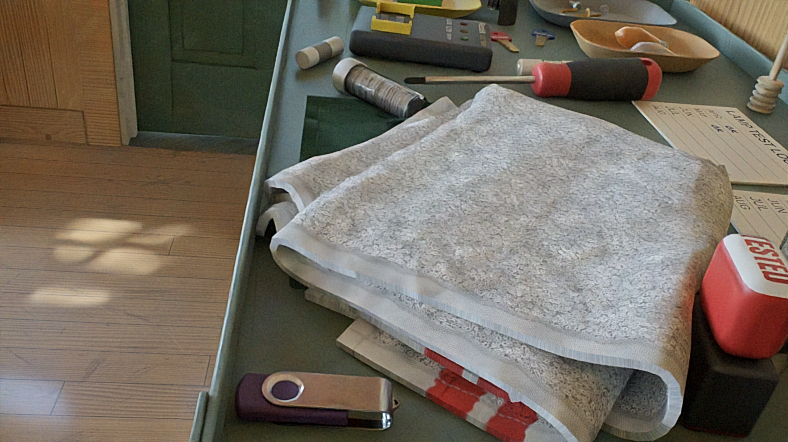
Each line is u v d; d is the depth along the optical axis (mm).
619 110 557
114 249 1706
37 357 1392
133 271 1646
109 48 1963
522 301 285
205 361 1436
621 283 294
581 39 633
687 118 555
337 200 334
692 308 280
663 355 253
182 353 1447
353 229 319
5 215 1768
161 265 1676
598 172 385
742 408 272
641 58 569
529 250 315
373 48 580
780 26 684
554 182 371
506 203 346
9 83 2012
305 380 265
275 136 451
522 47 660
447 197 345
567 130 420
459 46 576
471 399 274
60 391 1329
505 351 269
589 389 264
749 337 258
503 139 410
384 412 257
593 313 280
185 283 1632
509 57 632
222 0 2011
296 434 257
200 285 1632
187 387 1374
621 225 335
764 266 257
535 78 555
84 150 2079
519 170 377
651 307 274
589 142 410
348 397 260
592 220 340
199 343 1477
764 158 508
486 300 284
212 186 1997
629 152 402
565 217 342
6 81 2009
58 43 1962
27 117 2057
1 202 1812
